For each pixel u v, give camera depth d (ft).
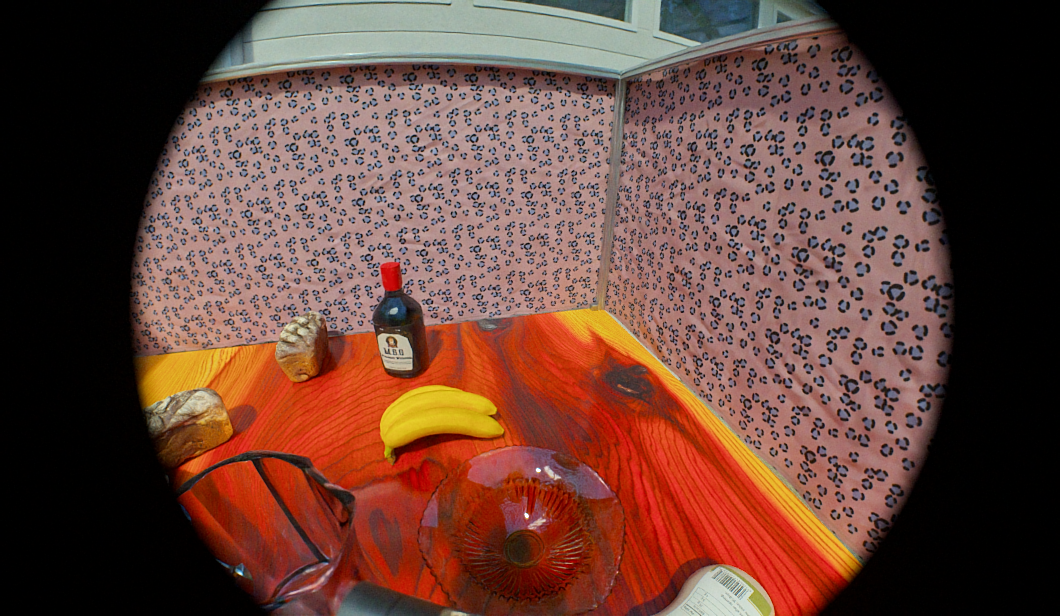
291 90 1.733
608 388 2.082
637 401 1.972
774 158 1.329
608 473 1.499
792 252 1.319
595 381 2.145
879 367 0.987
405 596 0.329
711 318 1.854
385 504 1.287
